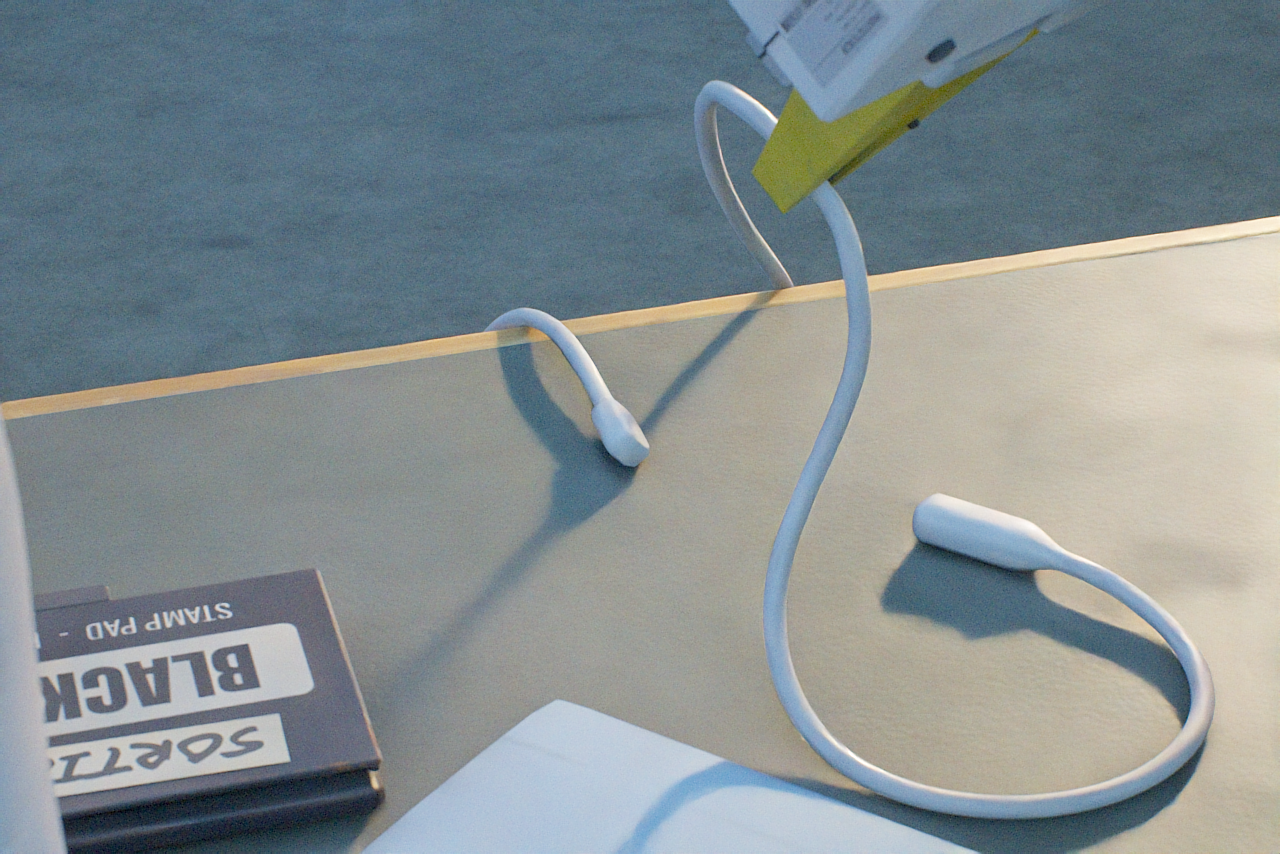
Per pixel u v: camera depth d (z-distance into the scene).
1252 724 0.734
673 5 2.974
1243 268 0.916
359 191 2.672
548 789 0.713
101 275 2.560
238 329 2.481
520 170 2.697
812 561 0.795
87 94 2.843
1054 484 0.822
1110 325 0.890
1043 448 0.837
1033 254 0.927
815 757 0.728
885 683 0.751
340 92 2.834
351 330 2.475
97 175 2.709
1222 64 2.838
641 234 2.596
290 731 0.713
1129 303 0.900
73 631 0.748
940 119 2.760
